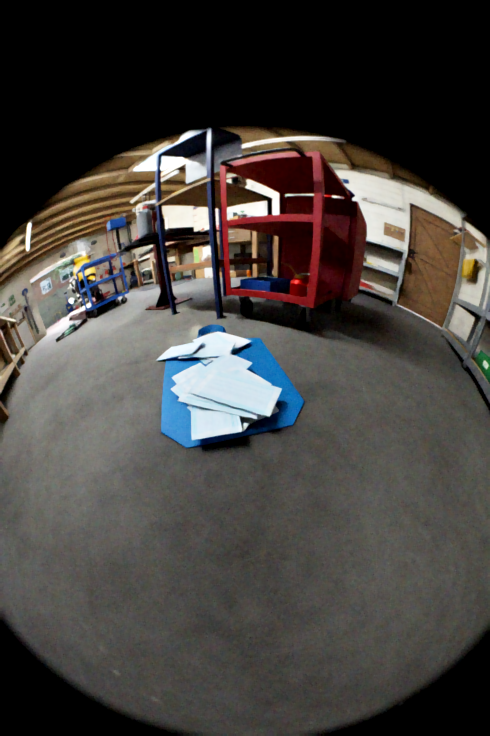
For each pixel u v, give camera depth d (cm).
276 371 53.3
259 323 80.7
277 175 24.9
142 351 68.6
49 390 60.1
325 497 31.2
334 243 65.7
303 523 28.6
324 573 23.1
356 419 42.4
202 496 31.8
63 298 486.1
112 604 17.8
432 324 162.3
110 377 58.0
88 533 25.5
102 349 78.6
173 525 28.4
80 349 88.2
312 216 32.0
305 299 60.3
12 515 21.8
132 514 29.1
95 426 42.8
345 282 82.3
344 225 51.7
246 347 62.3
